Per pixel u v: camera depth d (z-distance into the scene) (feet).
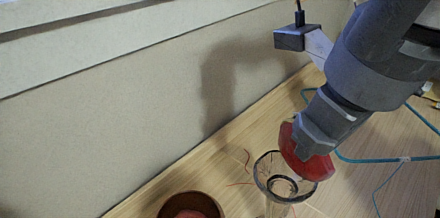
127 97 1.843
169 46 1.956
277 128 3.212
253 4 2.455
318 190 2.486
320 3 3.805
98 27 1.440
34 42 1.237
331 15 4.349
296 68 4.050
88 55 1.457
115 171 2.021
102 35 1.474
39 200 1.629
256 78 3.183
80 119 1.633
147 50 1.820
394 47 0.661
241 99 3.098
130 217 2.170
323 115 0.963
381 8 0.600
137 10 1.579
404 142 3.039
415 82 0.751
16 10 1.055
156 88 2.018
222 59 2.517
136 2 1.554
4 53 1.166
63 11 1.184
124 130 1.935
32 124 1.427
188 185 2.513
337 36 5.047
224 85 2.713
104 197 2.037
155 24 1.716
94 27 1.423
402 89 0.769
